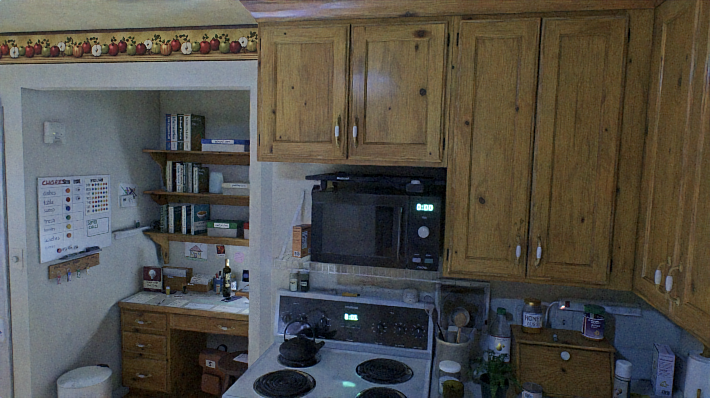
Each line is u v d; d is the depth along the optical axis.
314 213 1.856
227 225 3.482
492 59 1.726
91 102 3.055
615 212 1.690
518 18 1.695
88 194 3.050
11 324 2.705
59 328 2.883
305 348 2.032
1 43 2.555
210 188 3.577
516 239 1.751
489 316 2.120
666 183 1.442
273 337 2.354
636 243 1.679
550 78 1.681
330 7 1.820
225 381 3.008
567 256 1.726
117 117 3.298
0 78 2.575
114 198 3.305
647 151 1.572
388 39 1.795
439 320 2.131
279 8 1.860
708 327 1.162
